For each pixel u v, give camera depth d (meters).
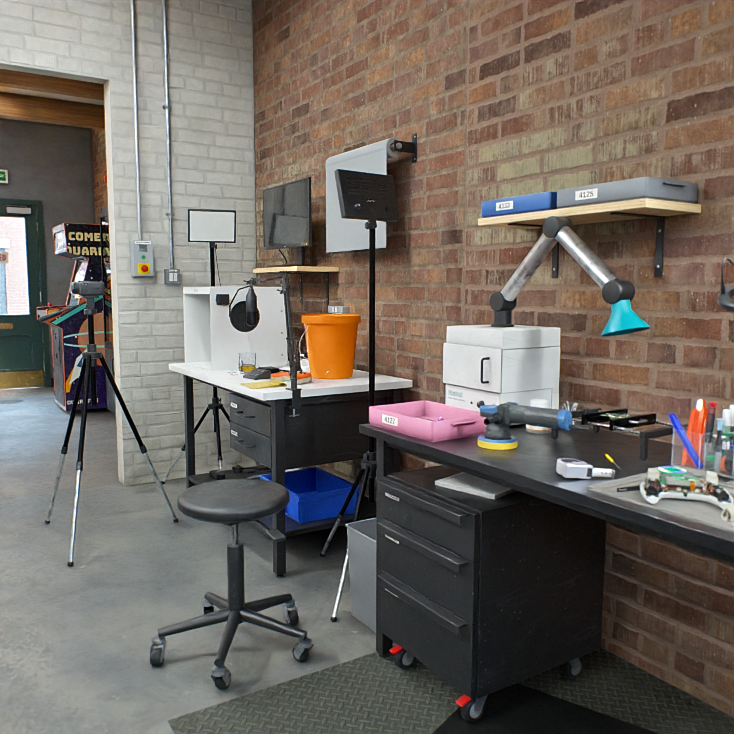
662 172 1.975
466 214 2.690
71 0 3.692
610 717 1.889
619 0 2.062
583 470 1.502
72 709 1.922
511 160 2.473
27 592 2.659
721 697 1.917
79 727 1.843
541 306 2.393
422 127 2.889
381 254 3.200
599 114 2.146
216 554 3.043
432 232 2.873
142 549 3.099
